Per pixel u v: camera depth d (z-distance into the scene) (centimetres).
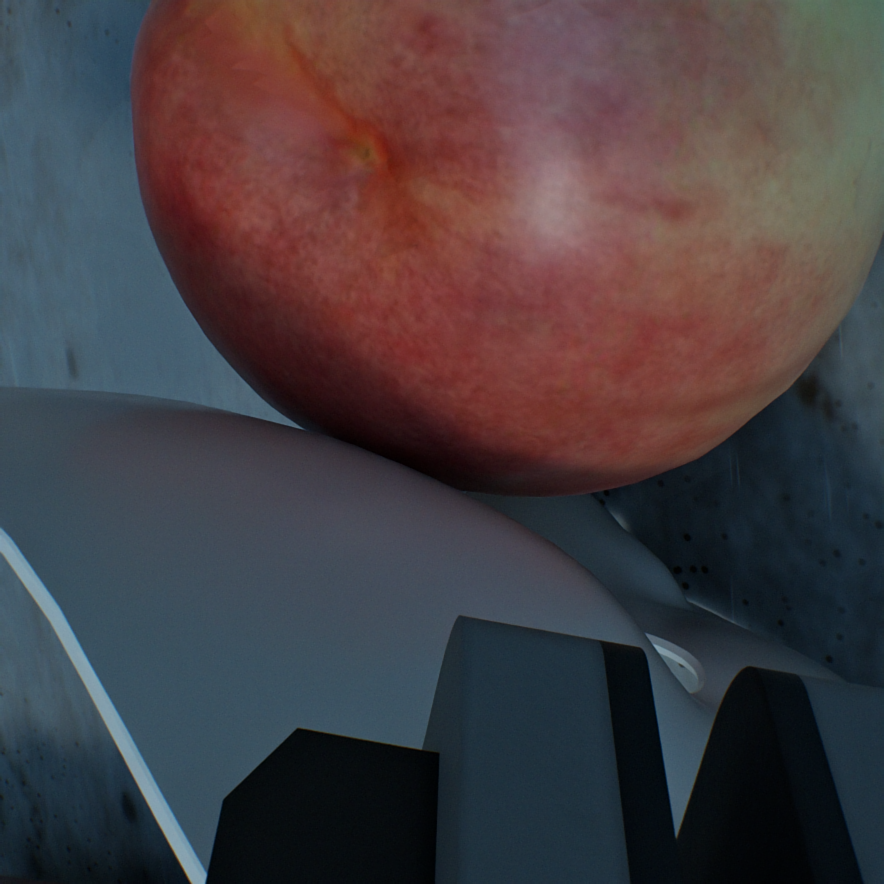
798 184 15.7
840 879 5.3
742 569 23.9
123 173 29.1
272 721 12.7
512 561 15.7
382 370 16.6
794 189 15.7
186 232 17.4
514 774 5.5
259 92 16.6
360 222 16.2
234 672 12.8
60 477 13.7
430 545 15.3
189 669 12.6
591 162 15.0
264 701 12.8
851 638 23.1
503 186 15.2
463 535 15.7
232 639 13.0
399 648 14.0
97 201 29.7
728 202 15.4
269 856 5.5
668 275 15.5
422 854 5.7
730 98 15.1
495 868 5.0
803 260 16.1
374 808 5.9
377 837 5.7
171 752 12.0
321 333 16.8
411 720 13.5
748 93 15.2
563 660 6.2
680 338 16.0
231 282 17.2
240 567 13.7
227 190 16.7
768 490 23.2
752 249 15.7
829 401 22.2
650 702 6.0
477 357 16.1
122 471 14.1
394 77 15.5
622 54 14.8
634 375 16.2
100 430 14.8
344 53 15.8
